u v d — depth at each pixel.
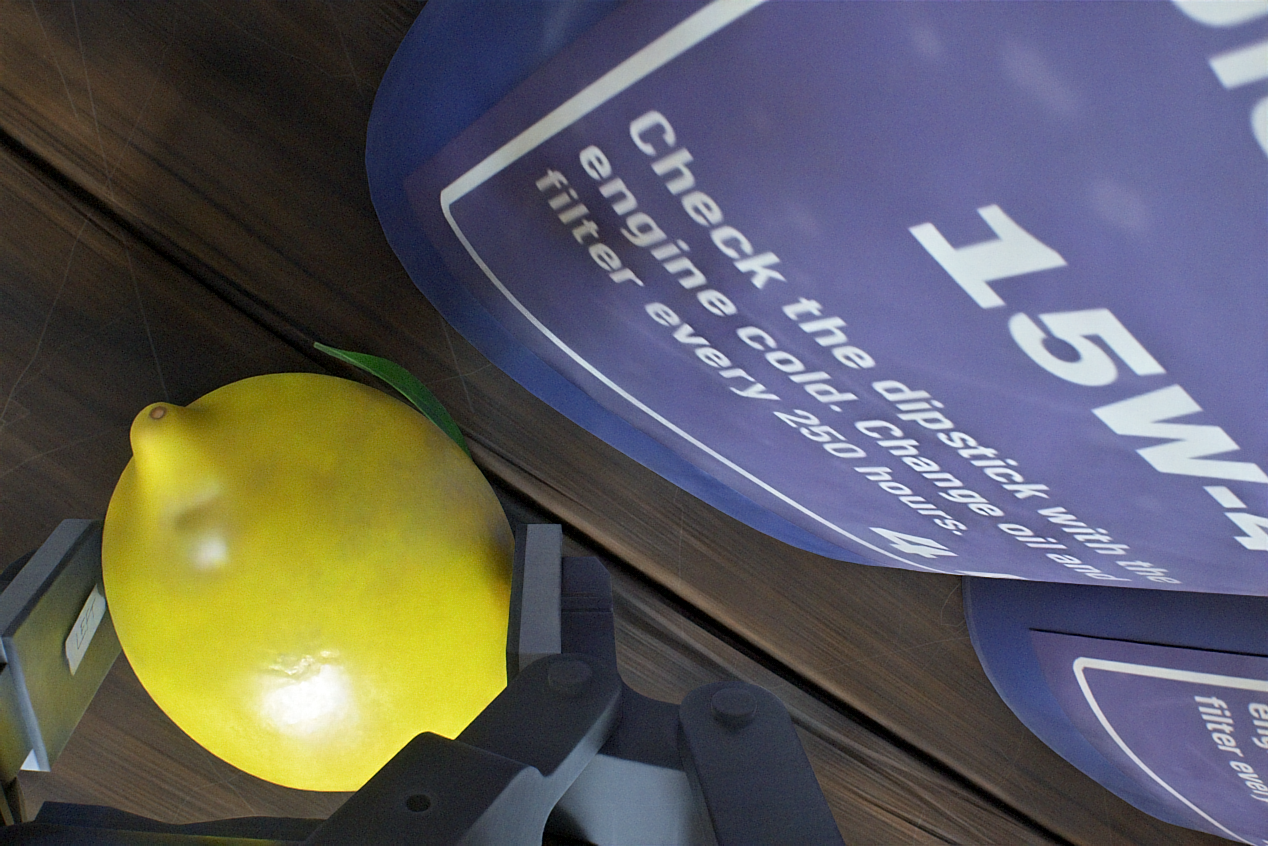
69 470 0.184
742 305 0.142
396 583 0.145
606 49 0.123
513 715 0.119
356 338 0.211
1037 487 0.150
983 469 0.152
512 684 0.124
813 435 0.170
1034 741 0.295
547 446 0.229
